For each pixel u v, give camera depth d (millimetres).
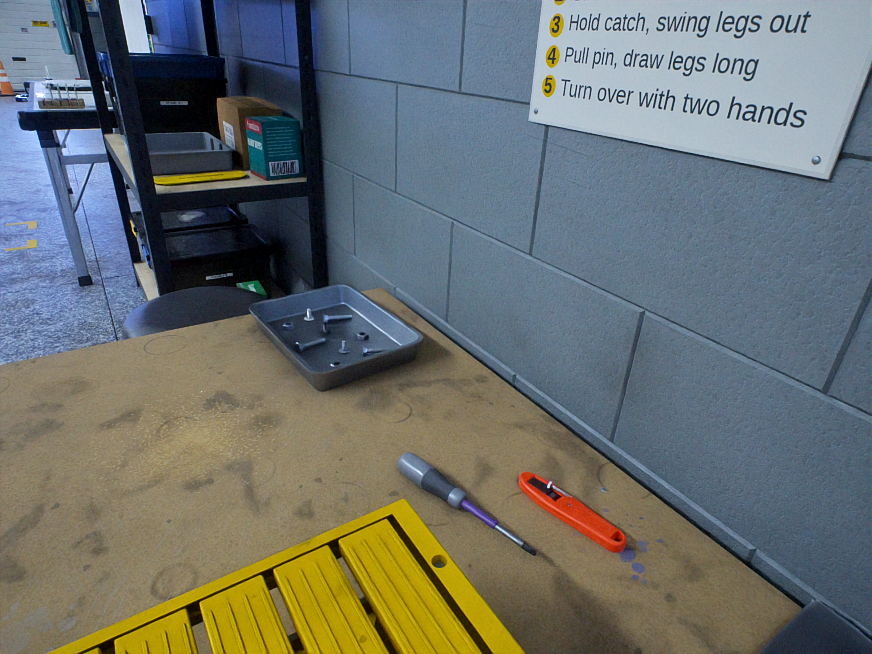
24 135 5191
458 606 416
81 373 882
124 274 2364
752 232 563
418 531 461
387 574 423
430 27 947
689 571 597
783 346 562
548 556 606
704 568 601
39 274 2321
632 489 706
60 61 8602
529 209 837
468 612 397
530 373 925
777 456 592
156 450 729
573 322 811
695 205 608
